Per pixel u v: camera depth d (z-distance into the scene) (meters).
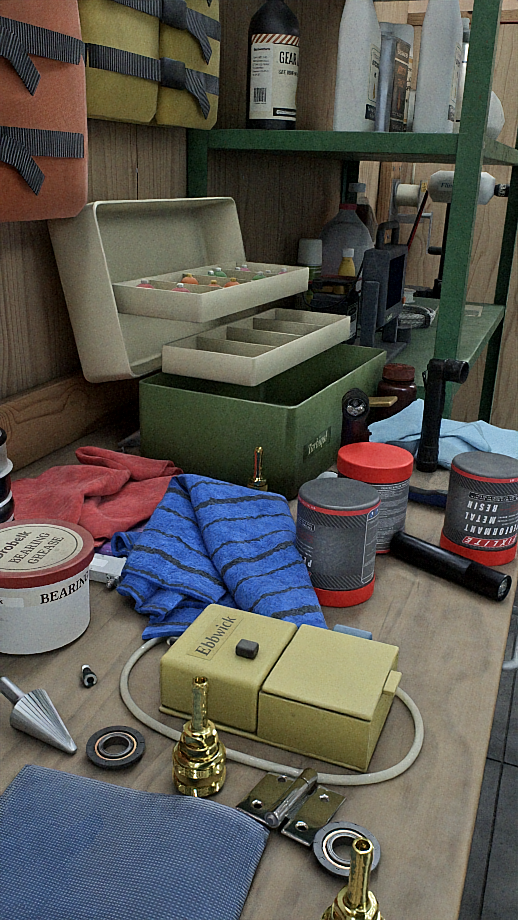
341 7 1.917
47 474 0.942
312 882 0.426
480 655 0.634
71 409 1.062
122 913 0.393
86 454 0.941
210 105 1.164
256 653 0.545
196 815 0.447
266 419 0.885
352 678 0.525
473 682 0.600
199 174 1.300
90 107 0.907
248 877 0.421
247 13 1.433
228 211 1.215
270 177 1.661
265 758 0.515
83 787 0.474
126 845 0.433
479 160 1.138
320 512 0.671
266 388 1.277
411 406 1.105
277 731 0.519
